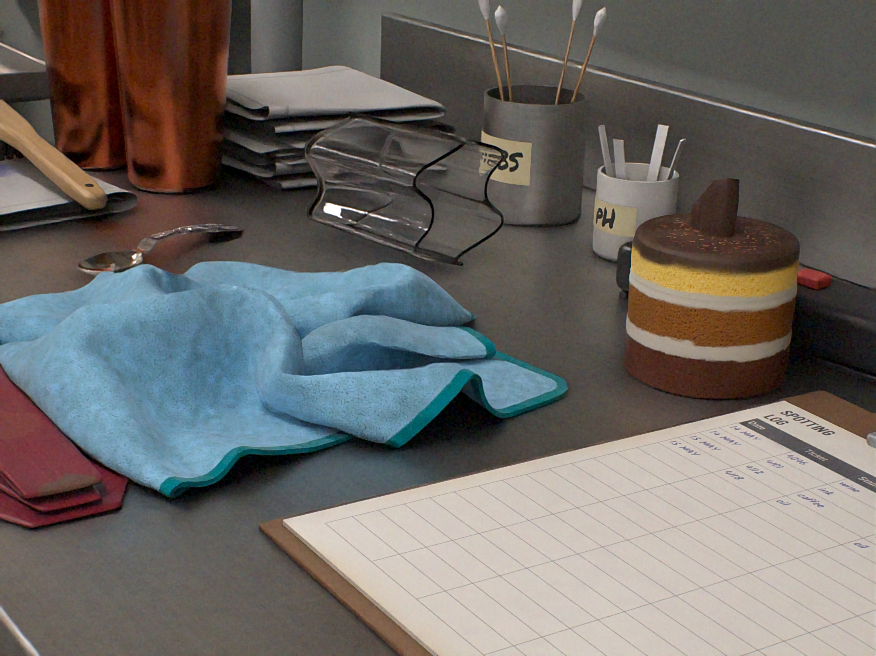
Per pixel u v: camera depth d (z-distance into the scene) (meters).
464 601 0.593
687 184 1.107
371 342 0.791
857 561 0.634
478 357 0.834
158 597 0.598
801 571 0.625
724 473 0.710
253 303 0.763
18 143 1.103
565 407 0.789
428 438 0.747
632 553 0.634
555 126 1.071
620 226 1.011
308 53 1.547
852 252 0.993
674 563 0.627
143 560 0.625
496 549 0.633
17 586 0.602
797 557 0.636
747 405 0.800
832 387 0.828
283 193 1.156
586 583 0.610
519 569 0.618
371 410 0.730
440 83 1.337
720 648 0.568
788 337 0.819
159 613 0.587
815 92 1.021
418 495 0.677
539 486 0.690
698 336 0.796
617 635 0.574
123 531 0.648
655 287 0.803
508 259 1.022
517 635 0.571
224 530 0.652
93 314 0.727
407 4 1.391
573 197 1.100
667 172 1.036
